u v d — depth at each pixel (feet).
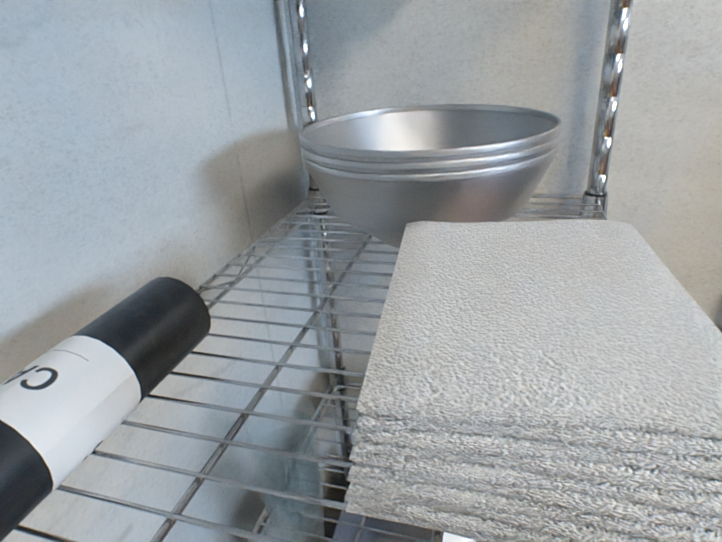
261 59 2.222
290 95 2.531
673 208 2.291
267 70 2.282
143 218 1.565
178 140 1.705
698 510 0.614
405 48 2.322
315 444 3.197
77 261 1.332
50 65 1.217
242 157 2.118
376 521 3.302
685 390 0.631
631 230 1.116
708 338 0.731
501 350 0.729
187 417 1.852
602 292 0.863
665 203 2.292
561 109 2.245
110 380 0.964
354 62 2.416
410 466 0.702
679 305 0.813
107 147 1.407
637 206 2.333
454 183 1.398
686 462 0.602
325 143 1.979
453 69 2.302
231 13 1.968
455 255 1.055
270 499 2.294
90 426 0.909
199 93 1.802
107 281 1.438
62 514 1.331
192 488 0.908
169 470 0.939
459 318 0.820
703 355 0.694
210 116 1.876
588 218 1.977
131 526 1.593
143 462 0.959
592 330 0.764
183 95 1.716
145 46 1.525
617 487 0.642
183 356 1.190
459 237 1.143
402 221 1.531
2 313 1.138
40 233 1.220
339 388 3.139
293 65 2.508
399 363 0.725
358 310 3.057
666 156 2.206
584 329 0.768
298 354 2.838
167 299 1.173
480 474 0.678
